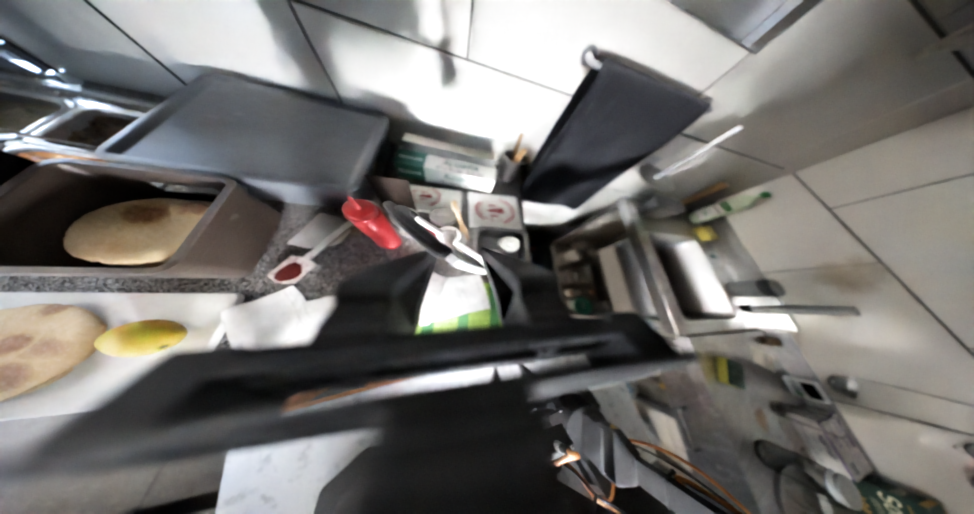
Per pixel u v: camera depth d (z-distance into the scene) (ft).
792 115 1.689
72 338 0.816
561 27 1.140
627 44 1.217
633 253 2.844
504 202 1.924
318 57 1.282
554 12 1.081
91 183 0.920
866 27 1.146
